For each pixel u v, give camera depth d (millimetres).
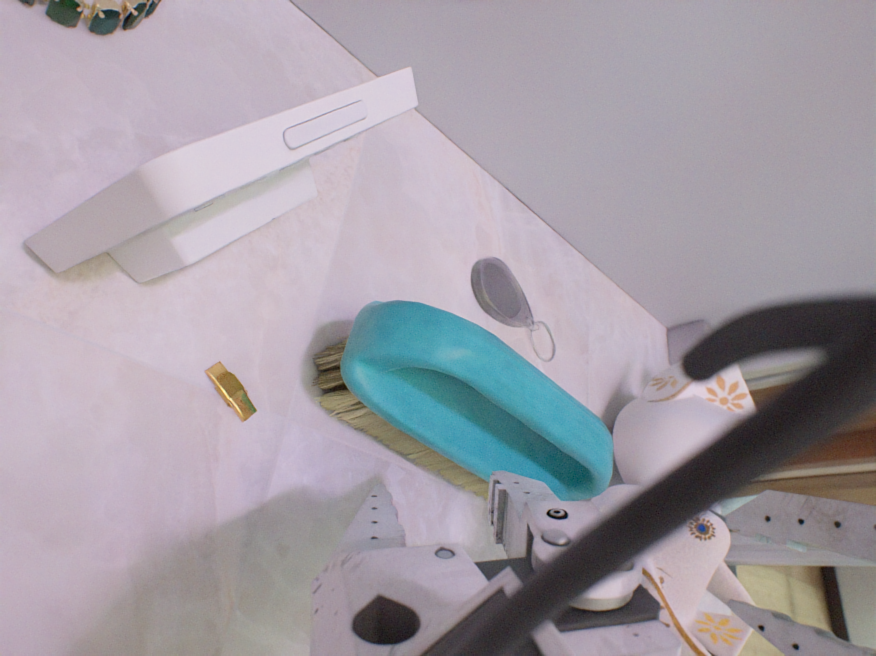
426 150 352
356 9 303
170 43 246
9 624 159
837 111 317
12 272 183
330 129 169
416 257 318
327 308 266
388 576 116
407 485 270
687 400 372
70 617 169
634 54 304
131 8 223
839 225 390
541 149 368
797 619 2492
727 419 350
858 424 1222
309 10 308
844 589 2786
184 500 200
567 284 426
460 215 357
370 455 260
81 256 169
